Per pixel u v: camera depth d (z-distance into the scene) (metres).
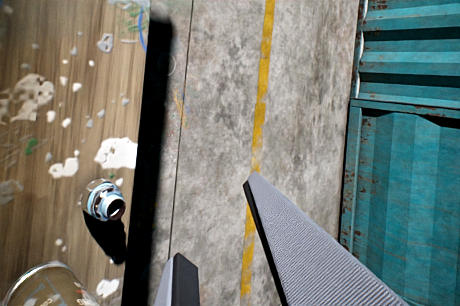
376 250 2.168
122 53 0.361
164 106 1.366
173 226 1.430
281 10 1.826
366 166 2.253
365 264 2.224
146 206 1.336
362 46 2.390
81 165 0.339
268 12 1.755
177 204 1.438
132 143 0.375
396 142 2.113
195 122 1.478
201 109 1.496
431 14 2.098
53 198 0.323
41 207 0.317
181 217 1.456
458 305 1.873
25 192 0.307
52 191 0.322
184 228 1.470
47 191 0.319
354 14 2.340
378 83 2.307
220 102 1.570
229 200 1.644
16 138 0.300
